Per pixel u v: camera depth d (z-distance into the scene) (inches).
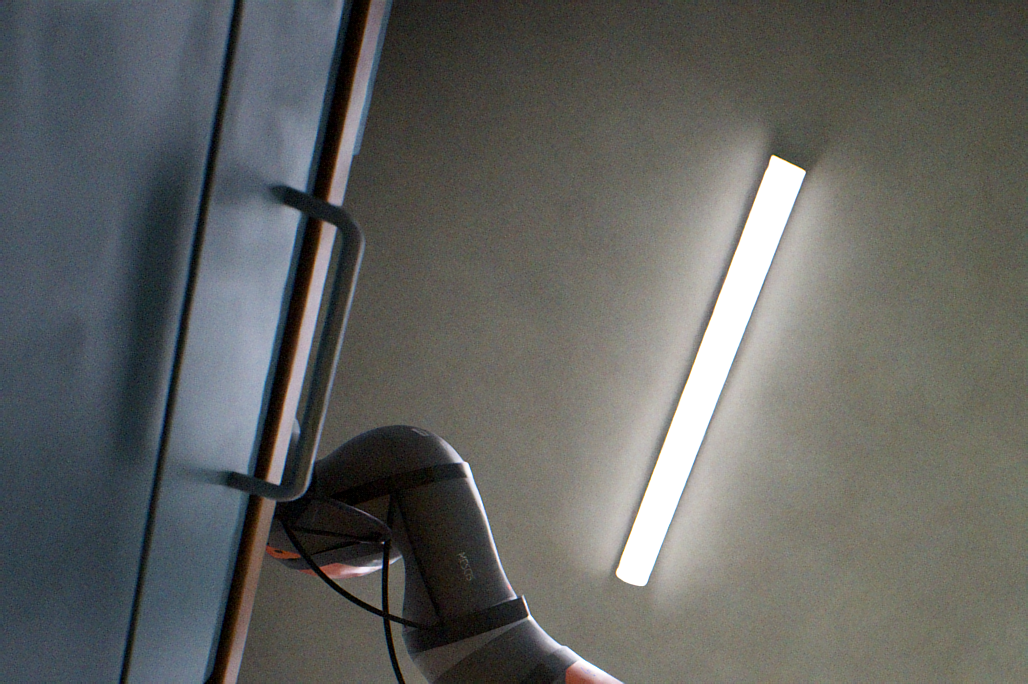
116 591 16.38
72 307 12.10
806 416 102.35
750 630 112.84
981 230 96.99
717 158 89.47
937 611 116.53
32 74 9.90
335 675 105.59
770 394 100.53
